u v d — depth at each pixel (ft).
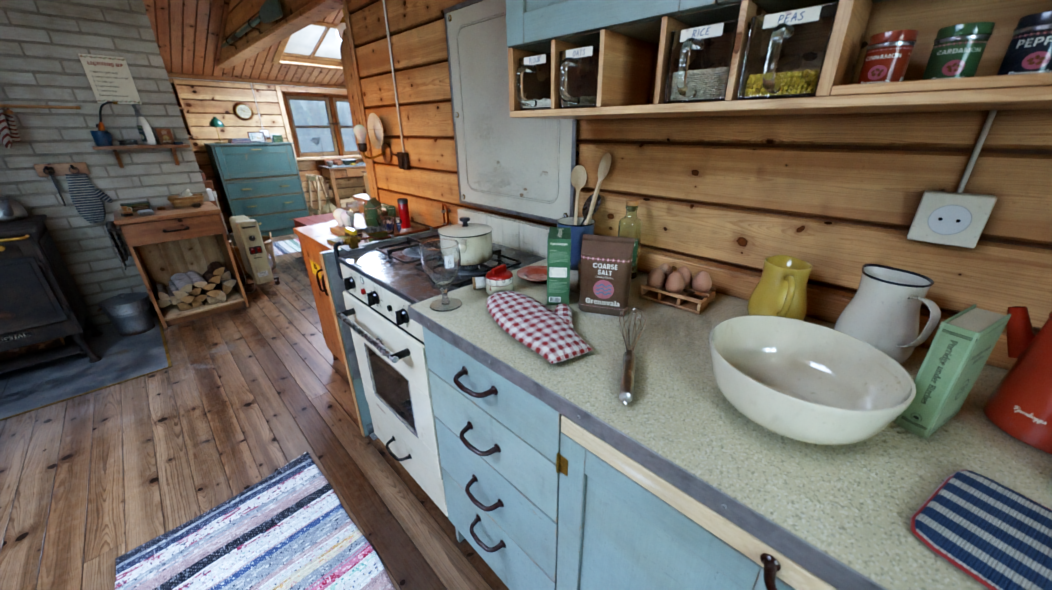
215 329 8.460
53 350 7.174
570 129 3.688
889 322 1.986
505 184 4.557
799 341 1.978
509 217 4.809
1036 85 1.265
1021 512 1.297
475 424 2.862
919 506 1.351
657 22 2.108
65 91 7.465
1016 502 1.332
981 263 2.111
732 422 1.739
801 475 1.472
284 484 4.738
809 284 2.728
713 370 1.776
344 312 4.121
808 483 1.439
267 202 15.266
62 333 6.848
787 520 1.303
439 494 3.999
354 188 18.772
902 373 1.564
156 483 4.773
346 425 5.705
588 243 2.648
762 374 1.989
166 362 7.241
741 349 2.036
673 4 1.934
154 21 10.624
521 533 2.840
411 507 4.465
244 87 14.825
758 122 2.650
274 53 13.468
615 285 2.623
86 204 7.908
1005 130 1.926
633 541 2.008
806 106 1.691
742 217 2.893
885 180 2.284
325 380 6.731
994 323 1.509
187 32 11.376
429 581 3.733
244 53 11.130
